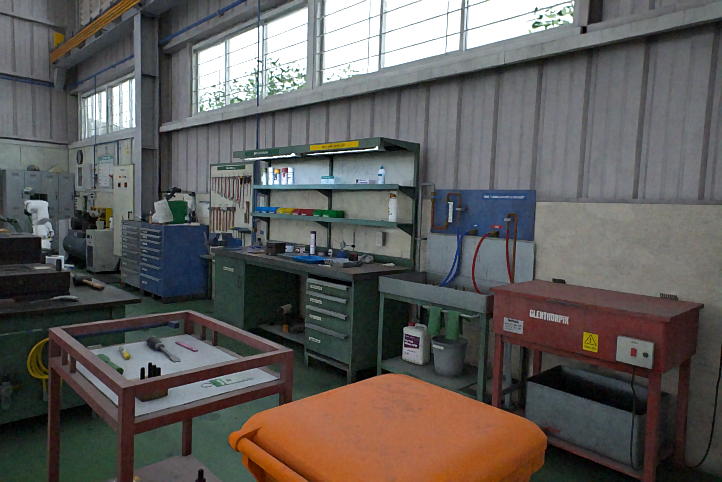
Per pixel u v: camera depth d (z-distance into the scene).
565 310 2.590
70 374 1.557
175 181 7.897
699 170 2.834
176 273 6.450
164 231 6.303
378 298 3.872
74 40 9.678
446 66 3.799
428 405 1.146
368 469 0.863
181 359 1.716
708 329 2.681
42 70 11.236
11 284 2.922
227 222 6.330
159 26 7.771
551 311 2.644
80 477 2.444
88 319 3.031
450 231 3.854
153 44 7.735
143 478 1.905
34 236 3.666
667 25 2.746
